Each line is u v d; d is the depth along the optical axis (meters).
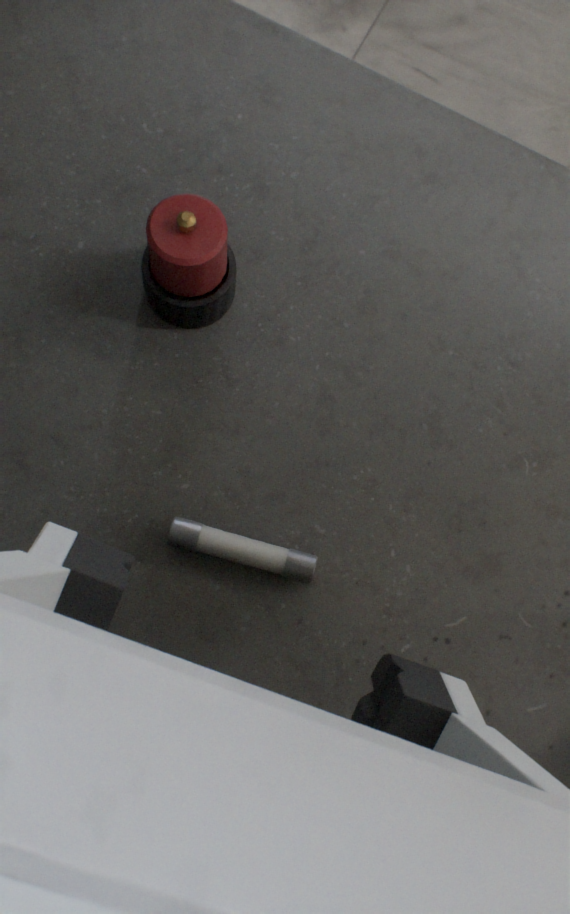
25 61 0.233
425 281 0.229
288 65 0.243
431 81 1.283
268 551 0.198
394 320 0.225
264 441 0.212
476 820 0.096
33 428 0.206
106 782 0.076
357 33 1.291
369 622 0.203
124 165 0.228
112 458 0.207
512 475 0.217
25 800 0.070
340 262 0.228
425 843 0.088
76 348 0.213
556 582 0.211
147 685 0.093
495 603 0.208
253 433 0.212
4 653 0.087
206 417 0.212
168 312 0.210
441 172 0.239
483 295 0.230
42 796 0.071
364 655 0.201
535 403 0.223
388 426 0.217
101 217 0.223
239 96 0.238
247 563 0.199
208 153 0.232
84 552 0.139
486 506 0.214
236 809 0.080
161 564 0.201
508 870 0.090
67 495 0.203
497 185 0.240
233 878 0.072
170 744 0.085
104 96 0.233
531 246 0.236
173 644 0.197
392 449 0.215
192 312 0.209
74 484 0.204
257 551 0.198
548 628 0.208
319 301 0.224
